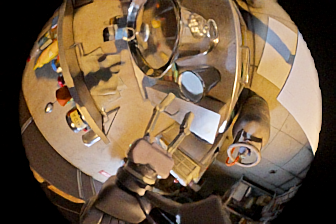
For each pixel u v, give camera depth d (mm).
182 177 572
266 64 437
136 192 54
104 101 373
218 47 202
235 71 202
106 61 313
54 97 233
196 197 6098
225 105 274
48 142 195
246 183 970
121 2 243
